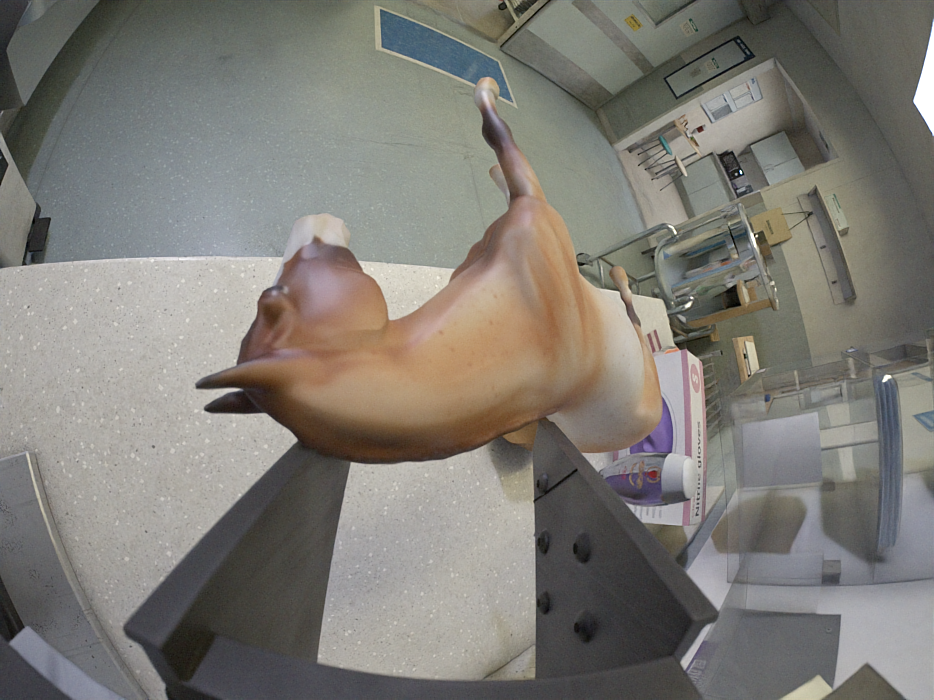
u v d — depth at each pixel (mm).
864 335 1701
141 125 776
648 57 2534
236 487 211
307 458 54
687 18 1965
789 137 3568
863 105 1291
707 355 1175
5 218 350
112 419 162
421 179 1565
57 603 89
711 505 579
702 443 426
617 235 2769
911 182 1125
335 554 243
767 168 3811
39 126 473
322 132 1276
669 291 1660
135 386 178
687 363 435
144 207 796
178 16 828
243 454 220
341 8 1467
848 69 1205
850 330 1798
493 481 354
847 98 1386
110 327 170
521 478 377
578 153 2742
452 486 323
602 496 56
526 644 329
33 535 94
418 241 1480
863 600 172
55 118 518
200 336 216
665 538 516
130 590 138
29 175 479
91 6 318
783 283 2236
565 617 56
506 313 83
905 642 91
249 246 1030
